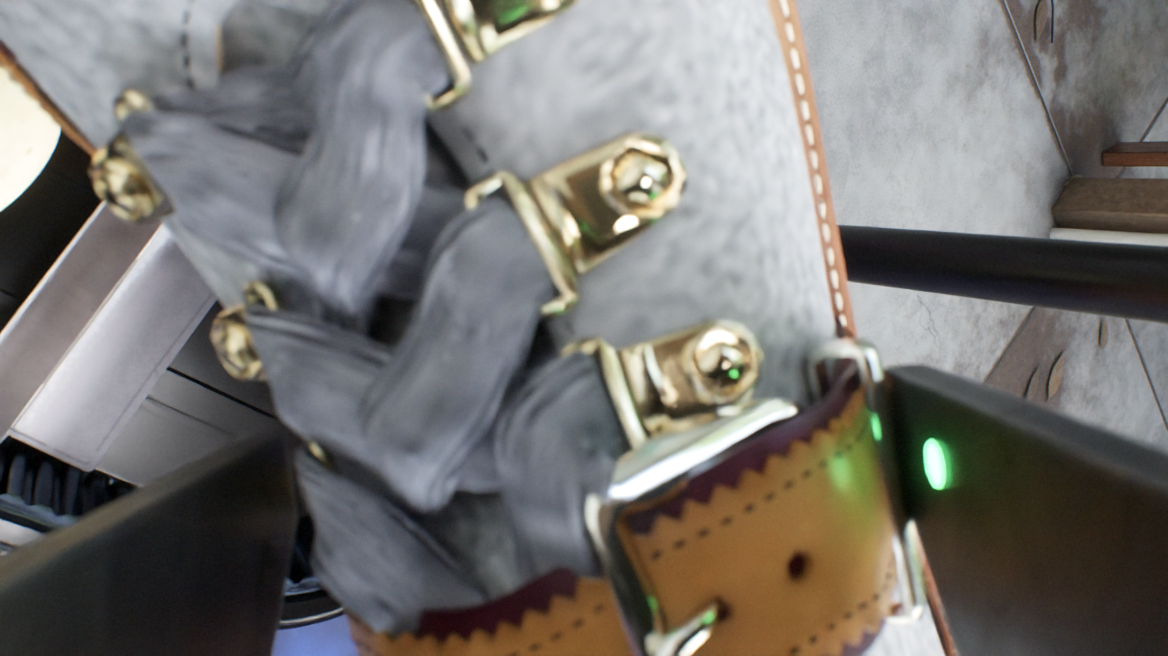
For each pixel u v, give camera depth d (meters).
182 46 0.076
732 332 0.082
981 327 1.734
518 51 0.076
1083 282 0.211
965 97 1.602
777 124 0.096
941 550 0.083
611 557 0.072
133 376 0.249
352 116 0.071
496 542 0.086
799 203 0.100
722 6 0.087
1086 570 0.056
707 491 0.077
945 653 0.144
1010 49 1.656
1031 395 1.862
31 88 0.089
